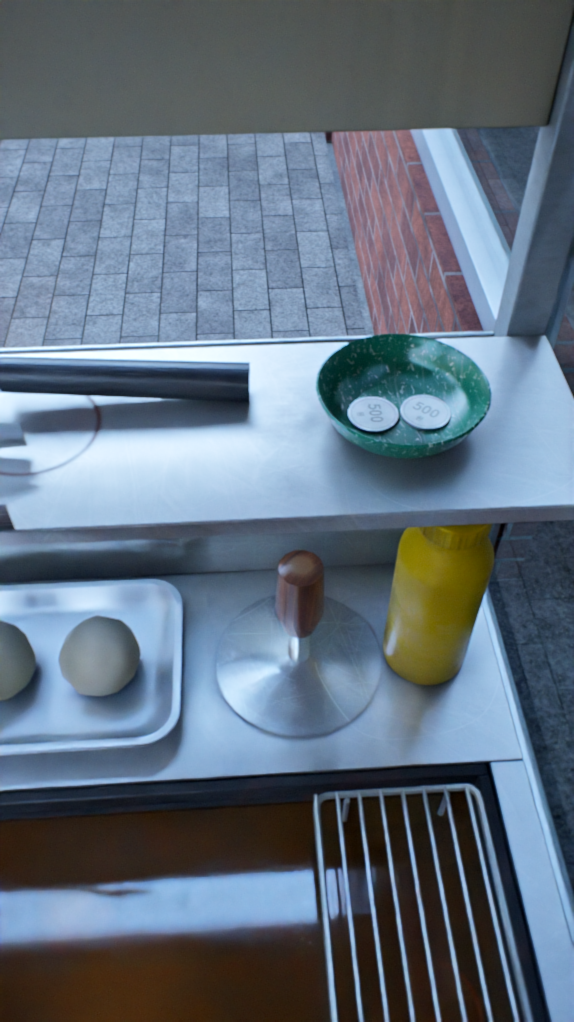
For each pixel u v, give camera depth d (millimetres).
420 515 404
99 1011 482
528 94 403
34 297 2315
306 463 424
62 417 446
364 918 516
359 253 2404
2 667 575
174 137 2977
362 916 517
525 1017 453
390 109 404
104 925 512
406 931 511
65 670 582
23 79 383
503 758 574
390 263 1923
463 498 408
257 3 366
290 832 551
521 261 464
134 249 2482
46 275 2388
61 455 427
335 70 389
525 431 440
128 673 587
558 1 373
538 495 410
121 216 2610
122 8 364
